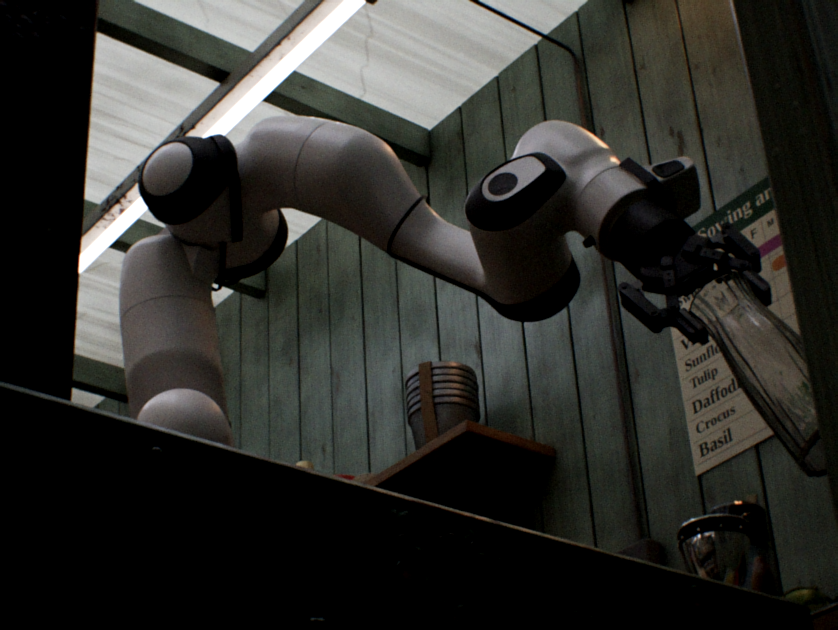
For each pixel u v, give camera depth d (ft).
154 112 10.831
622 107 9.404
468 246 5.866
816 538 7.349
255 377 12.015
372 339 10.869
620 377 8.757
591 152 5.475
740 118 8.566
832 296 1.062
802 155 1.121
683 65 9.066
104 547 0.687
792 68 1.153
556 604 0.848
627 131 9.304
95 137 11.039
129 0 9.729
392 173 5.866
